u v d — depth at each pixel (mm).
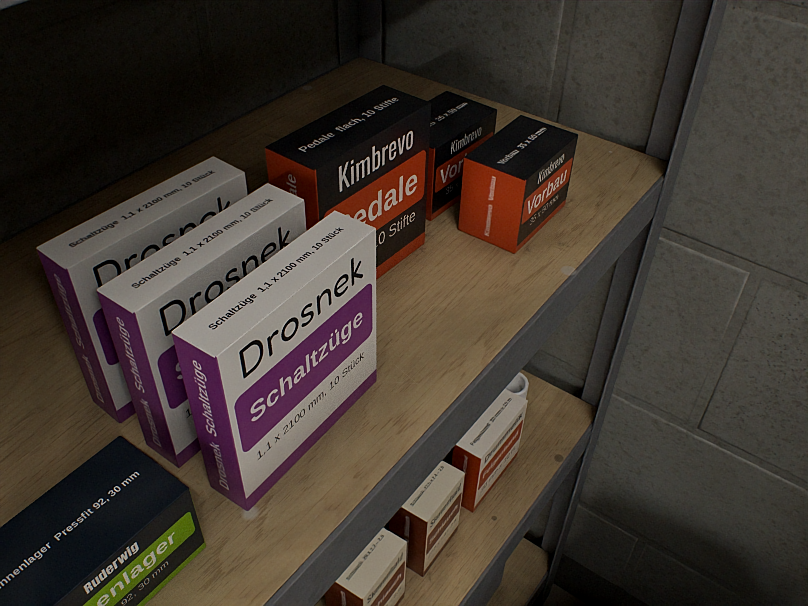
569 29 746
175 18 668
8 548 347
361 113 523
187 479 444
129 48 643
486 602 1132
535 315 559
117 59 638
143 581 375
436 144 603
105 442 463
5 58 557
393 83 841
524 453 912
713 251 781
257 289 381
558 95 793
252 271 392
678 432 940
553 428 942
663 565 1095
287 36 794
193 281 392
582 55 750
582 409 966
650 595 1152
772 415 841
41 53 579
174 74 694
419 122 536
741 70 665
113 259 412
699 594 1081
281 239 440
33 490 435
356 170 501
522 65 797
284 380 405
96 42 614
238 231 418
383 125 511
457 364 520
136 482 376
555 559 1161
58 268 397
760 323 789
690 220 776
